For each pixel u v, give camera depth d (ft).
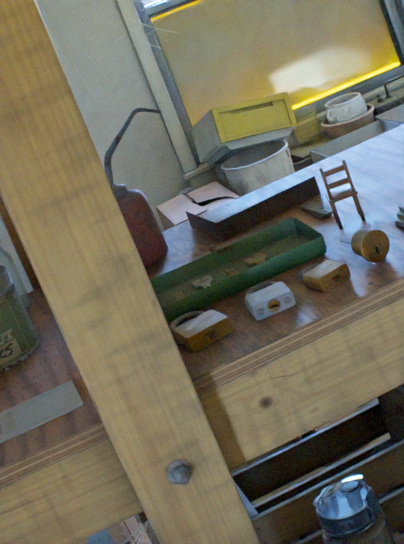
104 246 2.998
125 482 3.309
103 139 13.682
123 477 3.303
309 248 3.854
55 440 3.232
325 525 3.817
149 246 4.530
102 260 3.005
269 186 5.012
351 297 3.422
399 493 4.544
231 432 3.370
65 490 3.261
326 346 3.394
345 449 5.369
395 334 3.454
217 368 3.308
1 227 13.569
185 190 13.686
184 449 3.201
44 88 2.856
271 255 4.081
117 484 3.303
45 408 3.481
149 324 3.084
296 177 4.986
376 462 4.474
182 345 3.576
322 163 5.047
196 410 3.183
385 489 4.518
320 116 14.323
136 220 4.487
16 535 3.250
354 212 4.201
